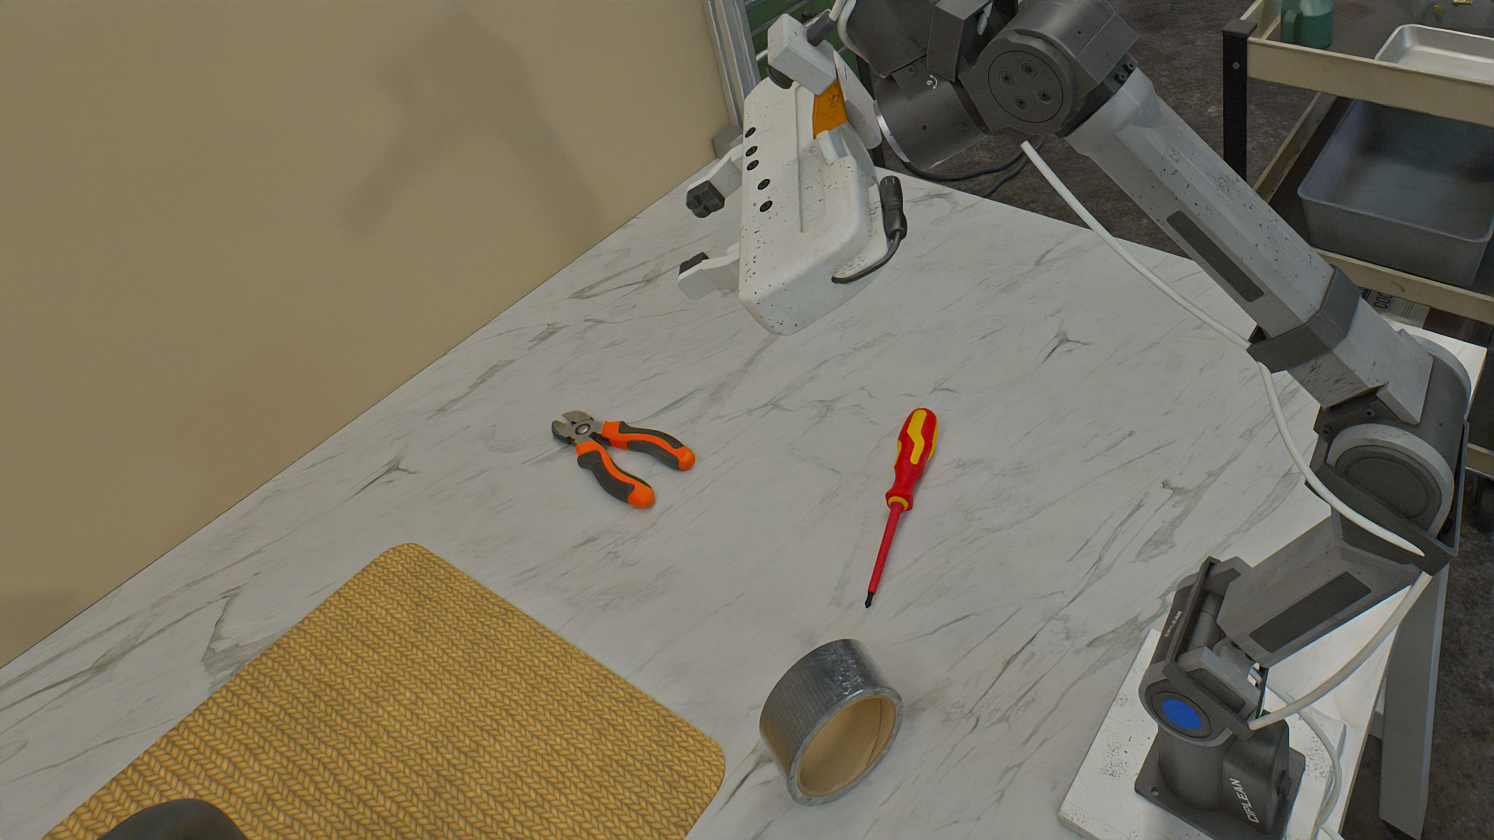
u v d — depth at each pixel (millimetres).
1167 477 1076
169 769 942
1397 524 583
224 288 1106
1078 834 813
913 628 962
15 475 1017
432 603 1024
